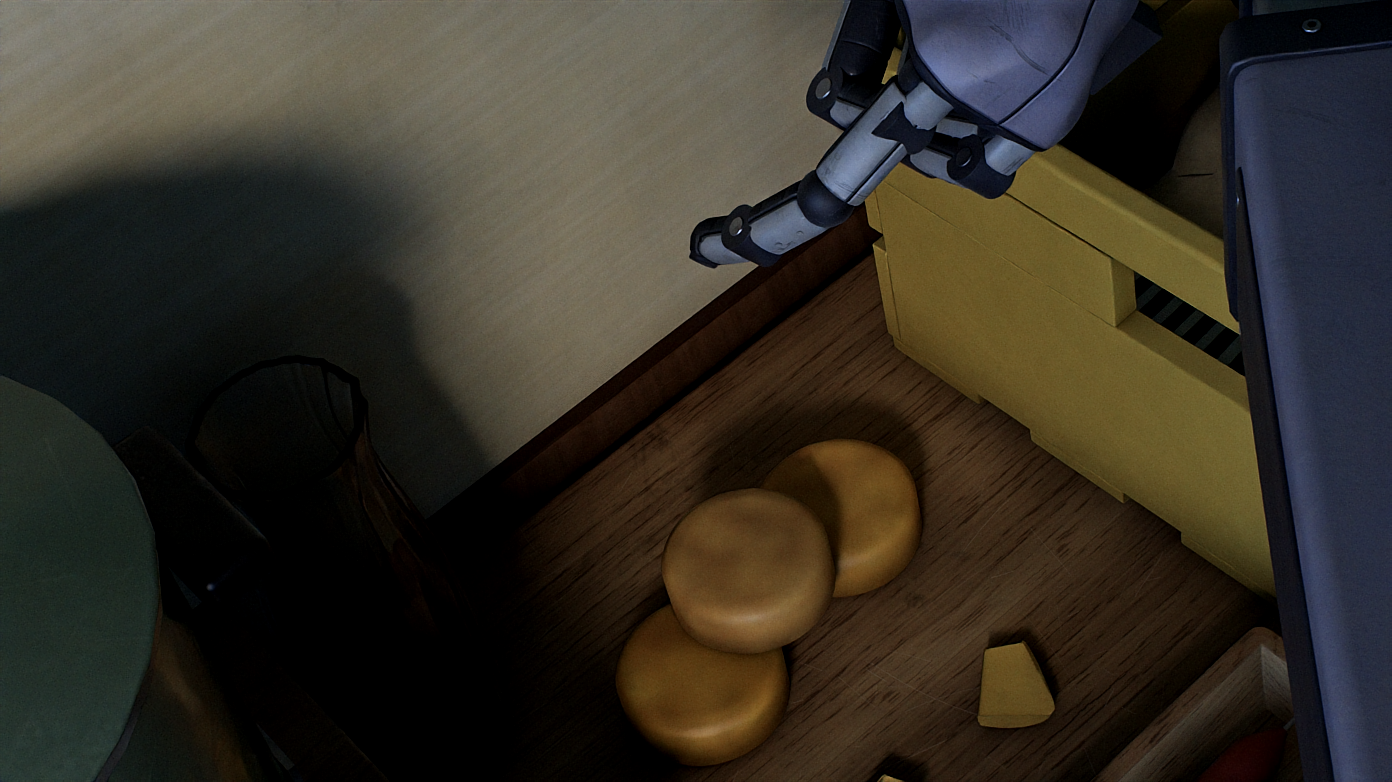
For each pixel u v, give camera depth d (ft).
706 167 3.677
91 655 2.208
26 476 2.346
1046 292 3.387
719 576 3.422
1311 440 1.737
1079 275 3.291
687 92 3.564
